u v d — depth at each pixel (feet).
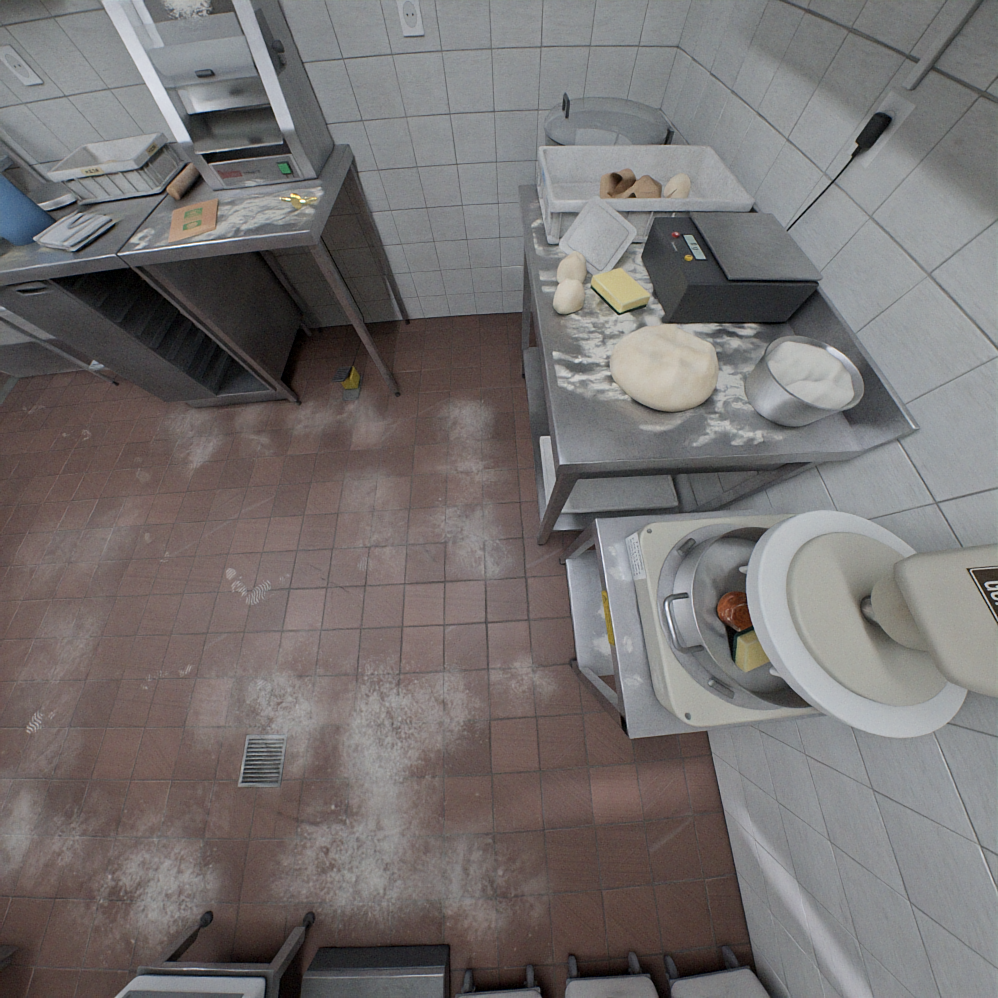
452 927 2.920
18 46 2.623
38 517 4.749
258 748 3.546
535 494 4.762
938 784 1.454
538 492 3.984
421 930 2.910
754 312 2.023
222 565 4.401
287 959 2.538
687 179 2.624
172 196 3.157
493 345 5.997
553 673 3.829
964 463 1.333
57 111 3.068
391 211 4.453
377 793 3.366
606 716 3.640
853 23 1.528
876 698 0.999
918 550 1.531
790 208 2.070
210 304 3.874
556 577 4.281
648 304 2.203
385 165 3.919
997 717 1.249
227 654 3.934
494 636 4.005
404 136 3.657
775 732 2.535
